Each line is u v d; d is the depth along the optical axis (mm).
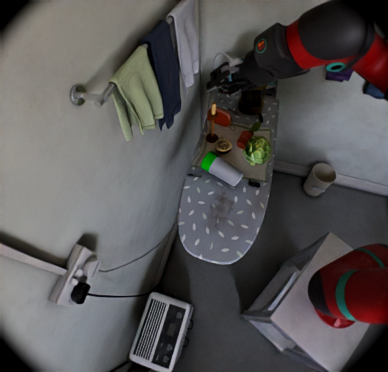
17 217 351
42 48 320
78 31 382
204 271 1514
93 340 715
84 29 395
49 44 330
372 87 1015
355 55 290
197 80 1329
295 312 753
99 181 580
